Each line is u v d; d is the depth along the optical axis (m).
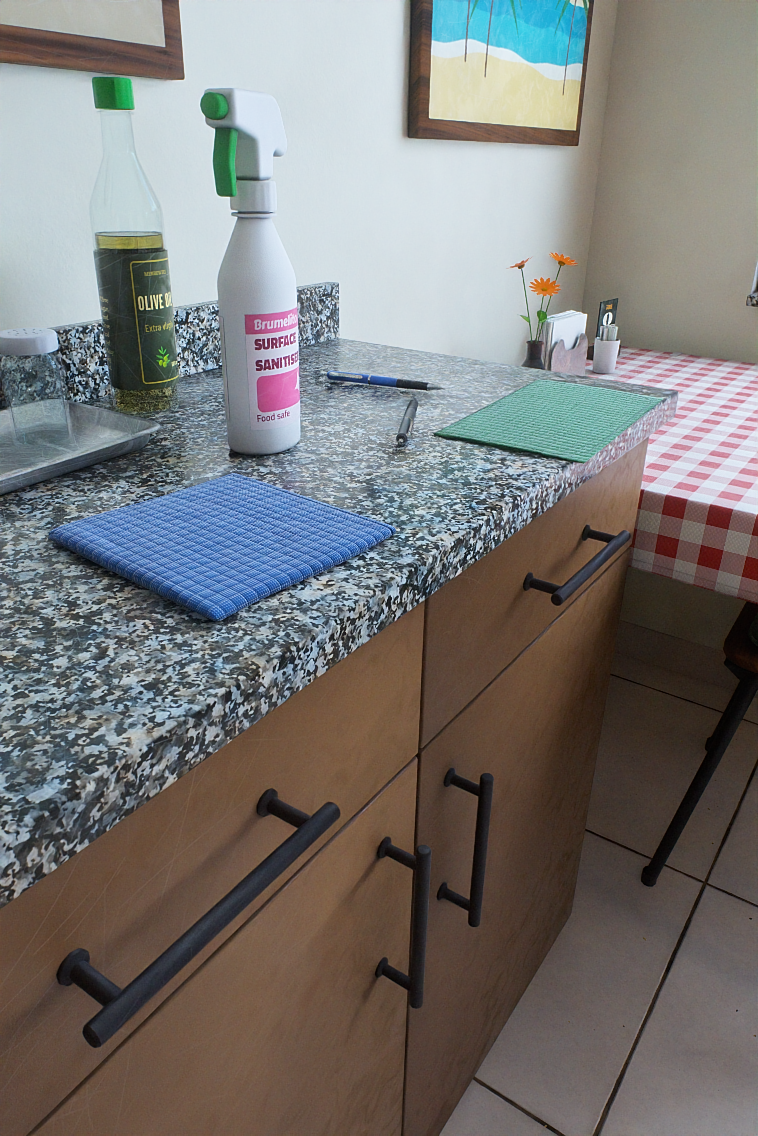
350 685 0.506
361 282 1.145
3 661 0.393
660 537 0.979
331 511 0.543
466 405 0.813
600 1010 1.197
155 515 0.531
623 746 1.737
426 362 0.980
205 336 0.909
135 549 0.484
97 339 0.796
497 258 1.445
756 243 1.581
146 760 0.343
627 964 1.266
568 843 1.089
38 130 0.715
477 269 1.398
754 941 1.307
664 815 1.555
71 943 0.363
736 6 1.468
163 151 0.825
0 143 0.692
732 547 0.935
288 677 0.413
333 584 0.469
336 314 1.086
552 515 0.718
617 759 1.699
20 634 0.415
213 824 0.427
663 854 1.362
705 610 1.902
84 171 0.761
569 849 1.102
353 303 1.143
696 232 1.633
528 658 0.764
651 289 1.719
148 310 0.721
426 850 0.582
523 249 1.516
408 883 0.667
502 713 0.745
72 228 0.766
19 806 0.307
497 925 0.913
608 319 1.595
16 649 0.403
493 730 0.737
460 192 1.292
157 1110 0.454
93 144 0.761
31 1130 0.378
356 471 0.638
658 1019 1.186
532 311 1.616
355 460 0.661
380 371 0.936
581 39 1.445
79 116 0.743
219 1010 0.480
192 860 0.420
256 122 0.575
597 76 1.580
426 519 0.556
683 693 1.913
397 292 1.222
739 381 1.463
